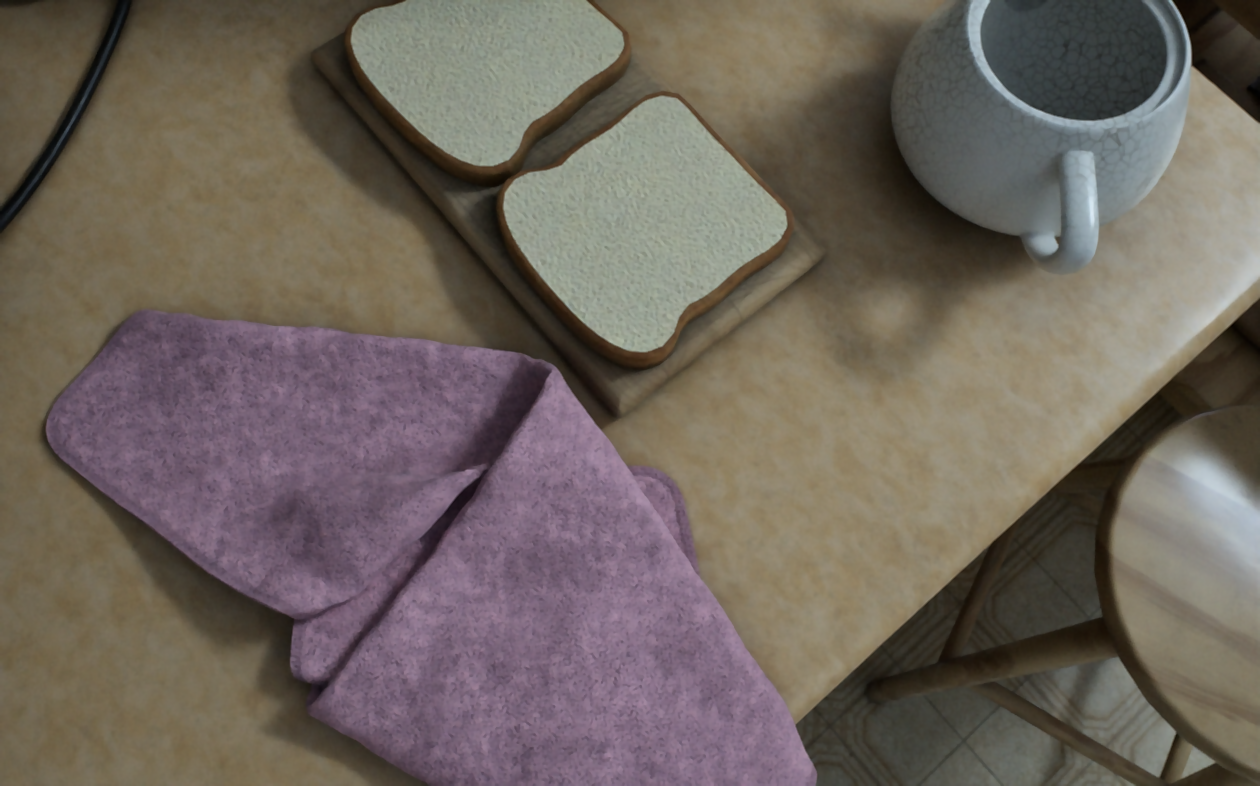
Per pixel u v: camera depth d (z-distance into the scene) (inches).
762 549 18.02
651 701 16.59
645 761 16.35
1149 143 17.67
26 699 16.79
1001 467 18.68
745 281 19.09
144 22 21.04
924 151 18.90
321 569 17.02
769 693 16.90
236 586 16.77
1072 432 18.95
